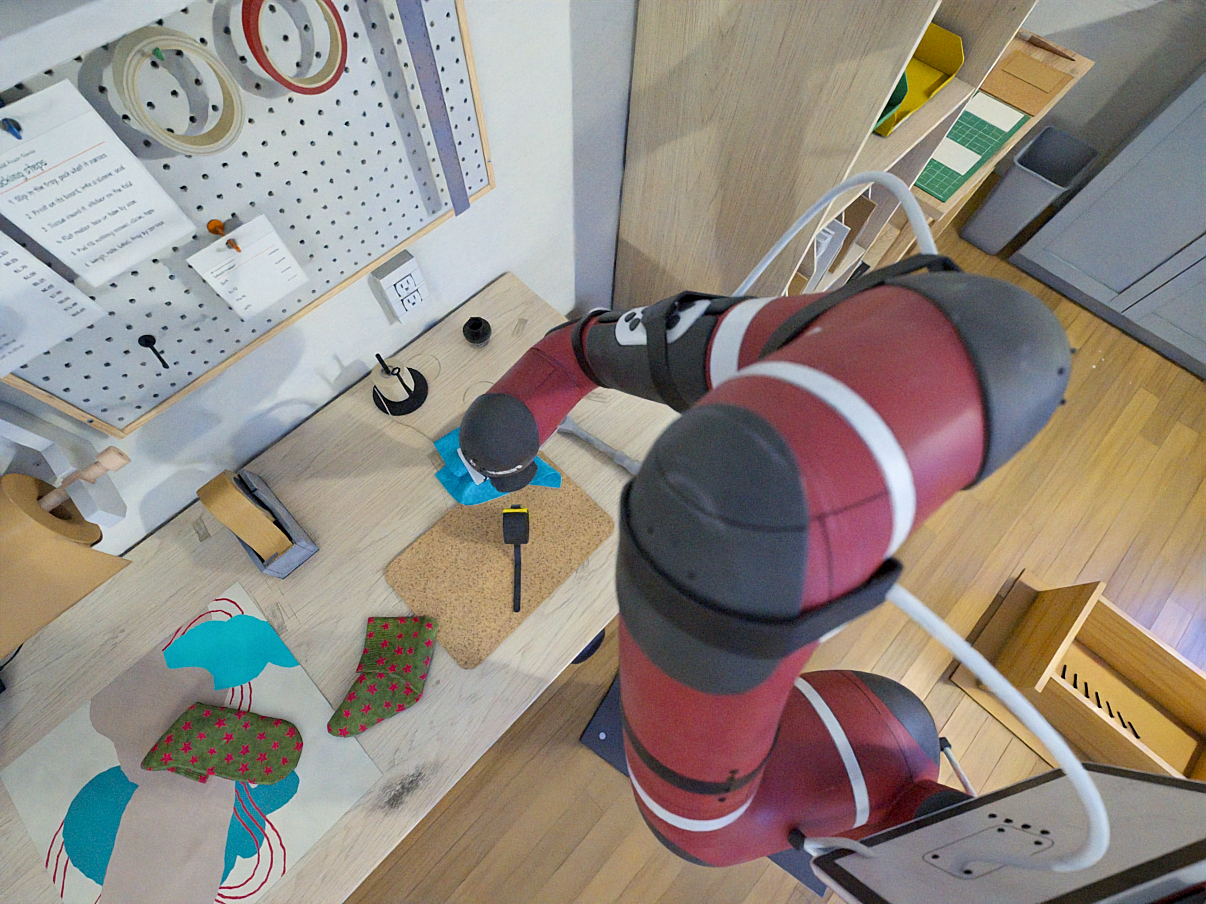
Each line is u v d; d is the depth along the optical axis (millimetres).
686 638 212
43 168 436
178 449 803
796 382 197
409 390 854
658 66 901
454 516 877
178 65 488
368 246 775
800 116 784
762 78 787
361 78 611
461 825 1473
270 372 830
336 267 760
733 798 329
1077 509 1839
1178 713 1567
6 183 427
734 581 185
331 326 856
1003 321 215
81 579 627
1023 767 1537
